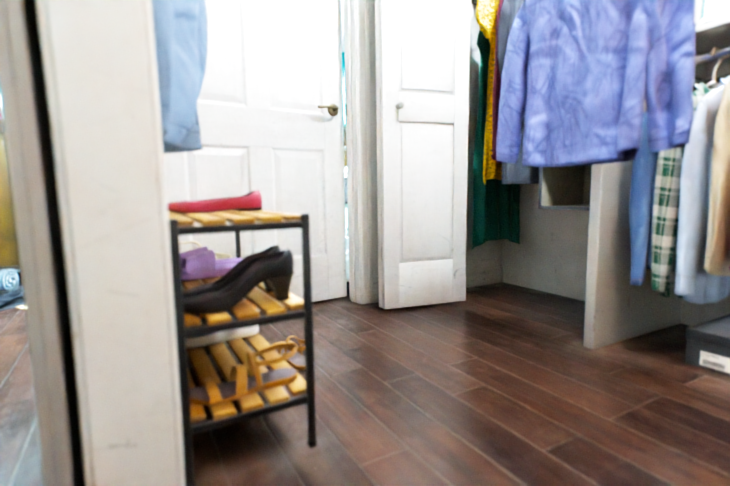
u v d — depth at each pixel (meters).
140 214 0.706
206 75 1.869
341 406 1.183
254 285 0.949
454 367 1.430
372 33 2.124
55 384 0.678
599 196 1.513
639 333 1.718
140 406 0.734
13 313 2.182
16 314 2.163
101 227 0.681
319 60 2.157
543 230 2.434
